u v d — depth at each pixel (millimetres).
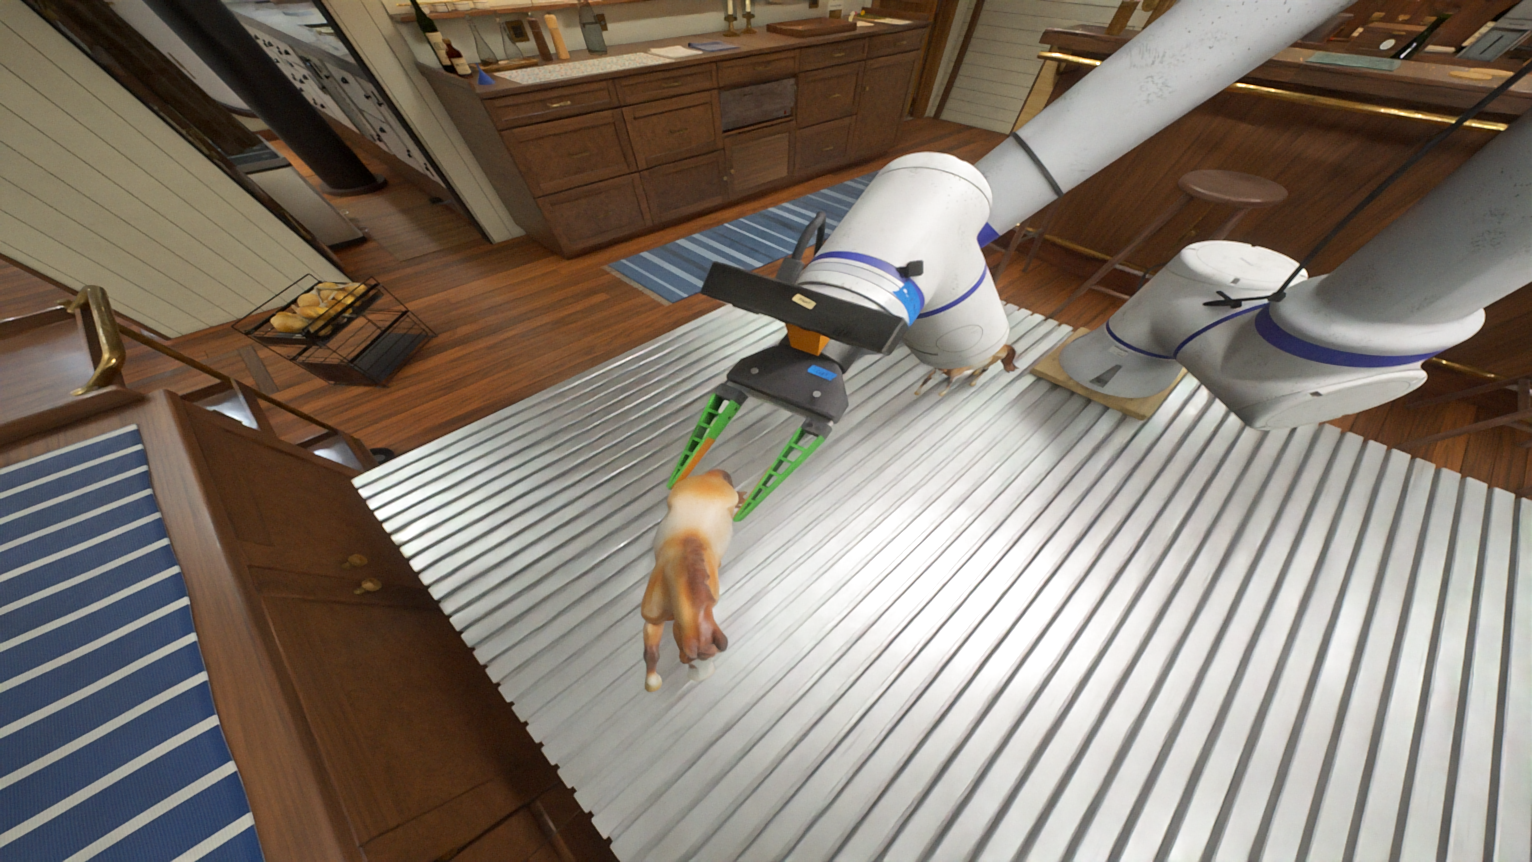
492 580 595
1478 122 1210
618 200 2357
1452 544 642
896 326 225
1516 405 1725
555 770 666
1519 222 334
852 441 754
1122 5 1649
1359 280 431
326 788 388
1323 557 627
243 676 435
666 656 536
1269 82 1524
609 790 454
